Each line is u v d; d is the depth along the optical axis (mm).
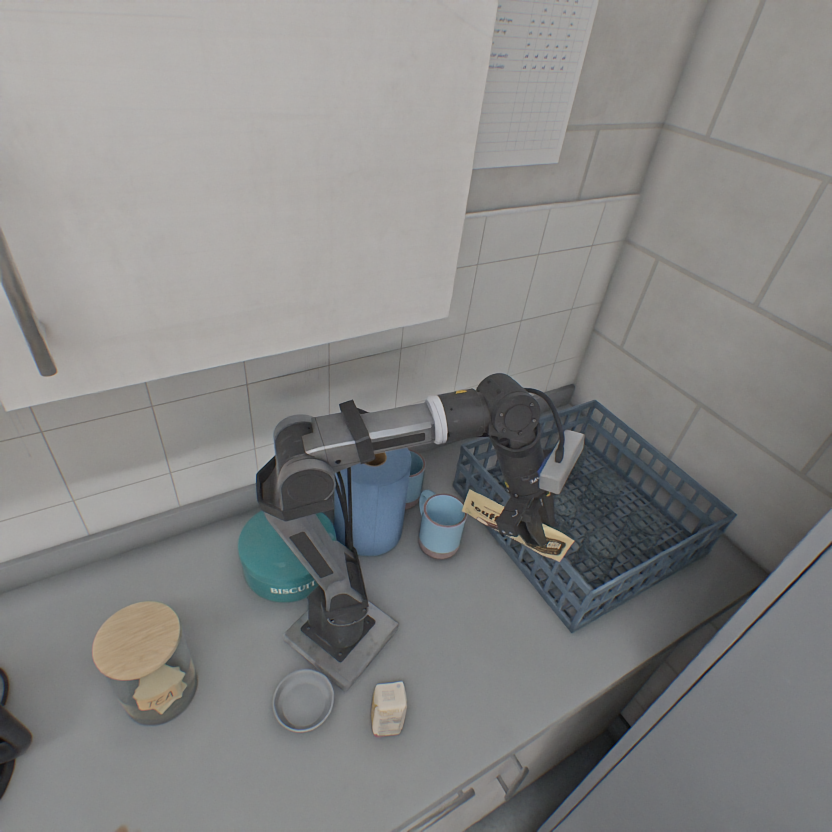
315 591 855
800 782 650
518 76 832
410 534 1087
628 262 1197
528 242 1048
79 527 923
